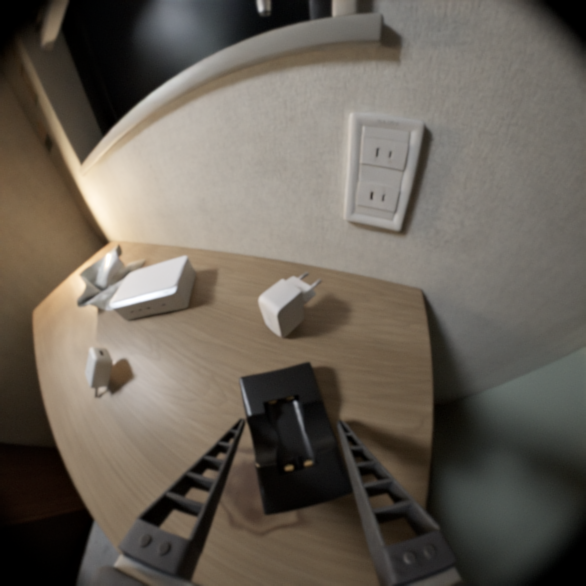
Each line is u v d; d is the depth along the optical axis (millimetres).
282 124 136
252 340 184
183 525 58
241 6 84
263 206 221
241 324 199
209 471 92
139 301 185
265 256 288
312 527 63
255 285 242
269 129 143
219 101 125
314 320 198
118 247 272
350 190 164
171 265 226
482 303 188
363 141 122
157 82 181
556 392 144
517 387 252
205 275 265
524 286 136
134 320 206
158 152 188
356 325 189
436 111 81
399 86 79
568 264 84
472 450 303
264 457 94
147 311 201
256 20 100
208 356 171
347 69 82
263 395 124
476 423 343
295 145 151
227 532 59
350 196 168
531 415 181
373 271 236
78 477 58
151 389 139
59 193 329
